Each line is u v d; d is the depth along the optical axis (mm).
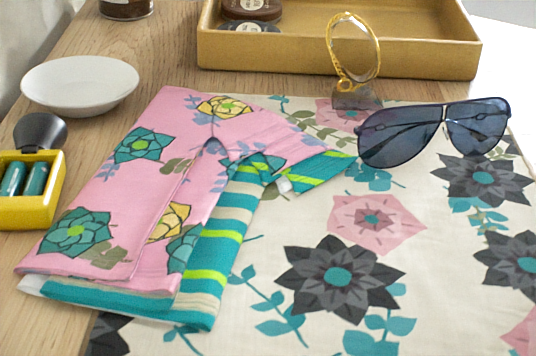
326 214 526
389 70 723
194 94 657
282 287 457
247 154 568
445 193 556
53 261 452
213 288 442
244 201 525
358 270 474
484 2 1848
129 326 423
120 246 465
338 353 413
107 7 822
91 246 465
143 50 762
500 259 491
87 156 580
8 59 686
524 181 577
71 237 474
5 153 535
